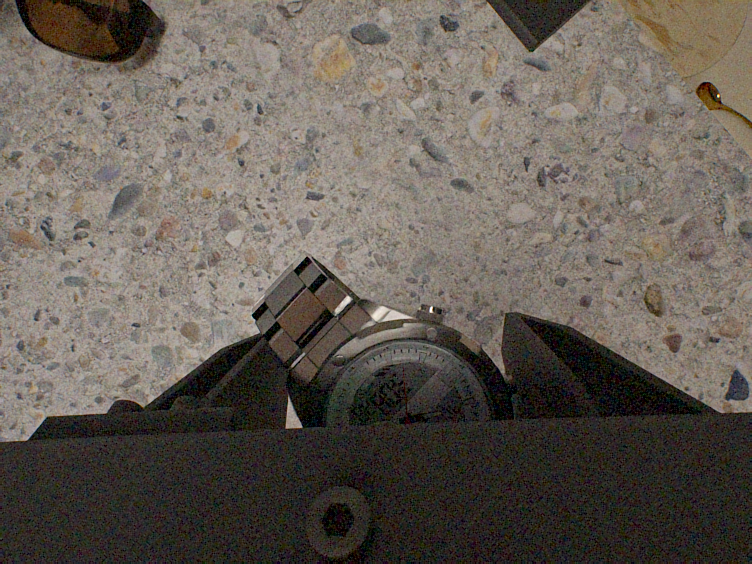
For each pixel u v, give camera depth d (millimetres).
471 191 282
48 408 290
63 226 286
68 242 286
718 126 279
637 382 75
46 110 283
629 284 283
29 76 283
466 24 279
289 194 284
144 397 289
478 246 283
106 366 289
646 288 283
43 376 289
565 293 284
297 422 288
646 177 281
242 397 80
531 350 80
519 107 280
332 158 283
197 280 286
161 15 281
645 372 74
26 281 287
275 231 284
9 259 287
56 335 288
